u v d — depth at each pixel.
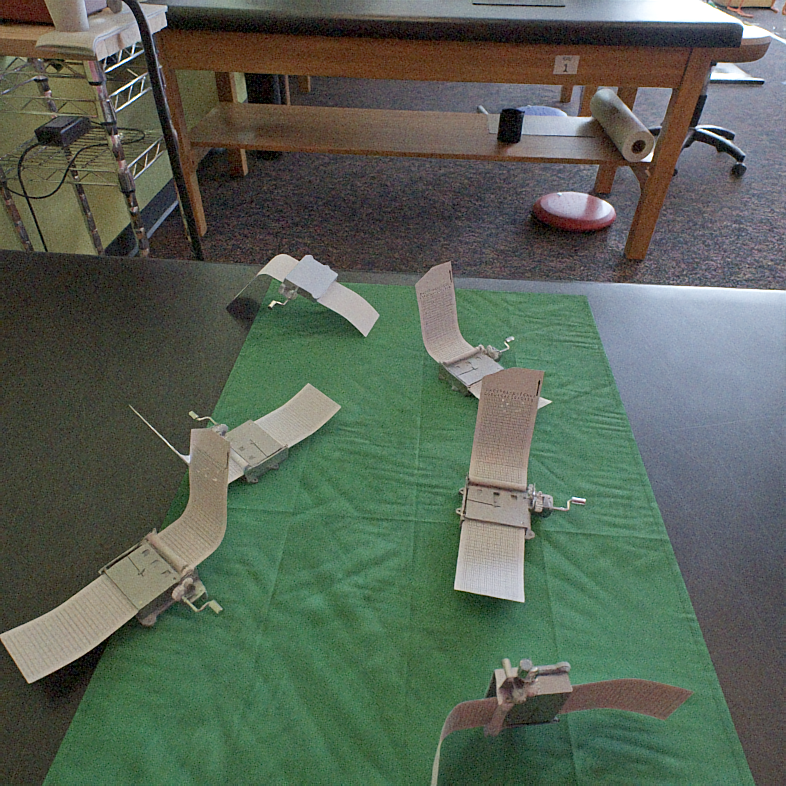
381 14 1.783
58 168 1.301
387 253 2.250
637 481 0.756
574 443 0.806
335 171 2.873
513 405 0.726
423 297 0.896
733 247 2.331
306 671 0.567
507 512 0.690
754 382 0.914
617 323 1.031
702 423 0.842
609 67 1.848
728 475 0.769
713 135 2.908
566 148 2.190
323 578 0.642
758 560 0.673
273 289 1.095
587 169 2.948
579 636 0.599
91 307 1.038
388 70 1.896
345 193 2.674
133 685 0.556
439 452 0.788
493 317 1.037
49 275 1.117
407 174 2.861
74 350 0.944
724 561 0.671
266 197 2.622
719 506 0.730
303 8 1.817
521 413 0.728
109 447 0.785
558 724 0.537
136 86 2.175
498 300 1.080
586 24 1.752
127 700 0.546
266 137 2.223
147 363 0.922
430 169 2.916
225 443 0.601
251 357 0.937
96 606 0.596
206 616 0.608
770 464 0.785
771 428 0.837
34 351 0.940
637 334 1.007
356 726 0.532
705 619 0.617
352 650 0.583
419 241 2.330
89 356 0.933
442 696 0.552
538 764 0.512
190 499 0.673
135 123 2.181
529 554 0.670
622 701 0.526
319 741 0.522
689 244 2.346
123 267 1.146
